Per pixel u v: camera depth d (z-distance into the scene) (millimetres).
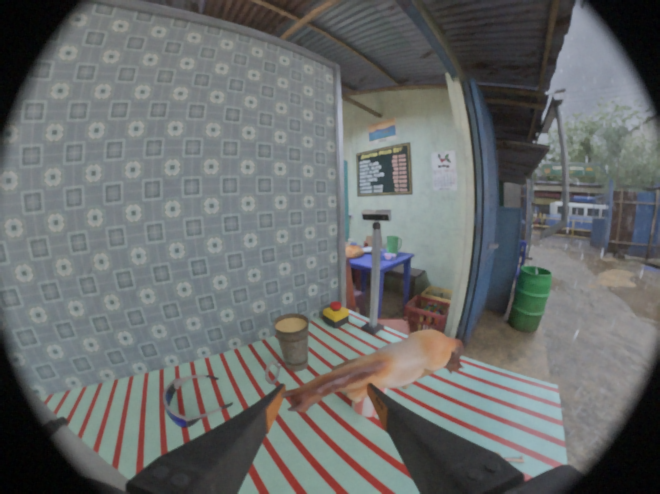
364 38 1287
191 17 264
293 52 516
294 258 633
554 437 126
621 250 2216
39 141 128
